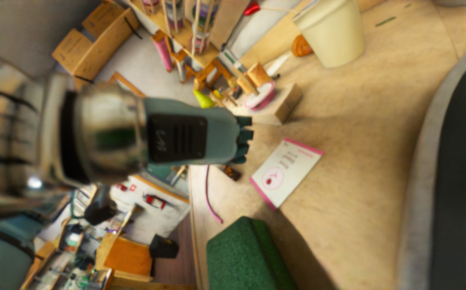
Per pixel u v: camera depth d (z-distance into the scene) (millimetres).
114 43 913
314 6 93
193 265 981
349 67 121
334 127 102
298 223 78
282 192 106
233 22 441
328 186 78
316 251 56
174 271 1078
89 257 1255
